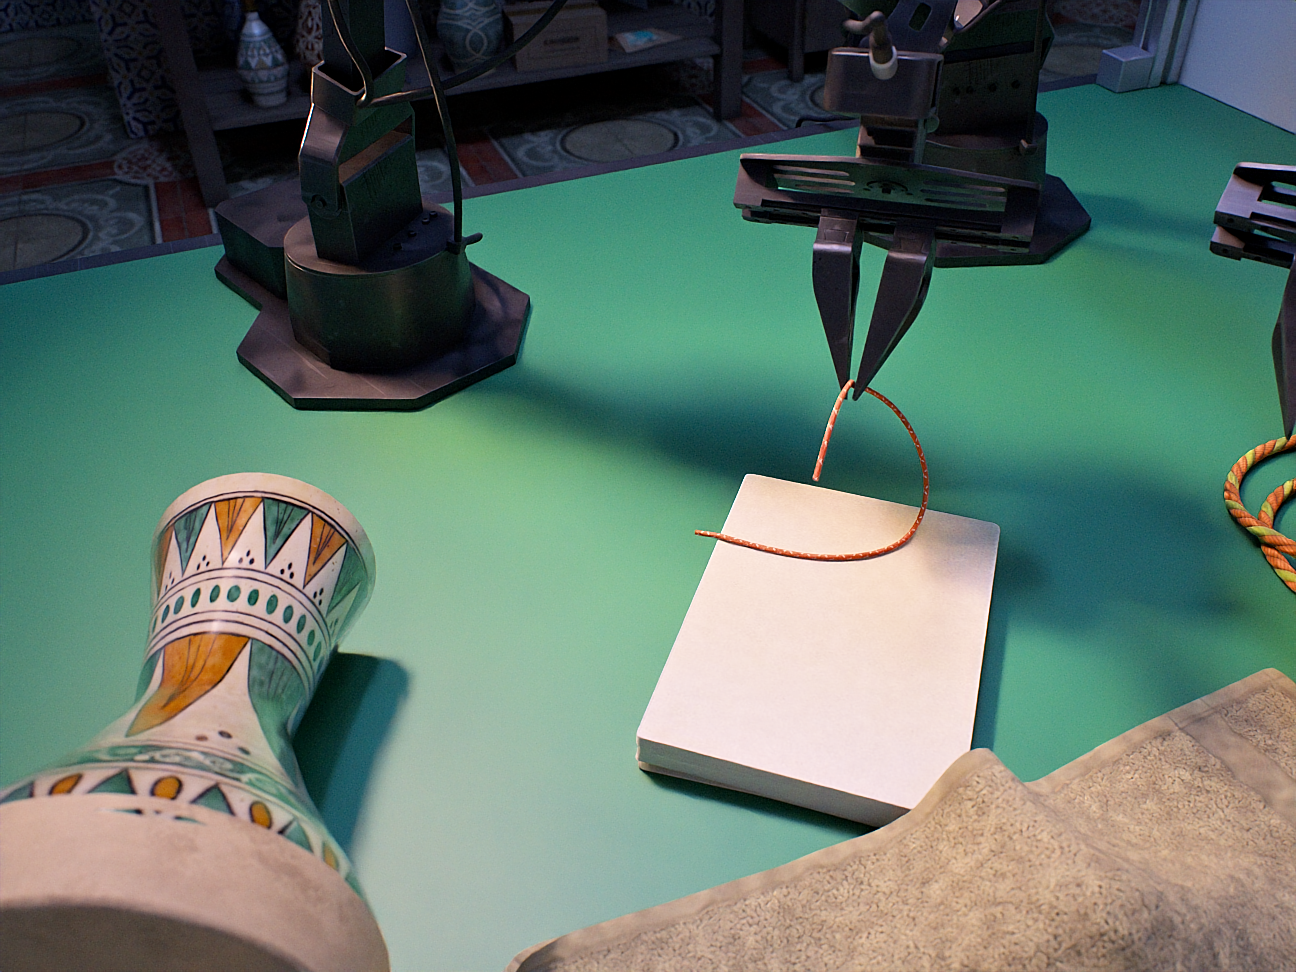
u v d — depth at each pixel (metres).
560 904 0.508
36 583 0.679
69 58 3.801
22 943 0.327
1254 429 0.771
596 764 0.567
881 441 0.770
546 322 0.901
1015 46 0.954
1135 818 0.528
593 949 0.484
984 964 0.443
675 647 0.595
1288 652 0.615
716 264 0.969
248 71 2.786
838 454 0.759
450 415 0.804
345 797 0.555
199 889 0.337
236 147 3.179
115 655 0.632
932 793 0.512
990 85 0.953
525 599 0.659
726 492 0.731
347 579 0.572
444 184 2.958
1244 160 1.110
